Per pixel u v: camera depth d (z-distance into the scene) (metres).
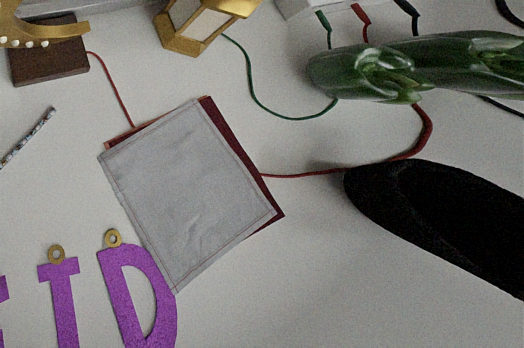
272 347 0.400
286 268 0.426
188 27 0.475
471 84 0.482
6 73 0.497
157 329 0.389
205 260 0.417
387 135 0.503
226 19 0.433
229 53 0.537
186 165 0.457
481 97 0.536
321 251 0.437
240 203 0.446
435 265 0.450
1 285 0.392
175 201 0.441
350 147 0.491
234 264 0.421
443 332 0.429
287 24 0.567
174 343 0.387
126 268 0.410
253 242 0.432
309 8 0.525
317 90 0.523
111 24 0.542
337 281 0.429
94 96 0.493
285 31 0.561
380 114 0.515
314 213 0.453
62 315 0.386
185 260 0.415
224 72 0.523
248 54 0.539
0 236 0.414
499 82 0.469
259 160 0.474
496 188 0.415
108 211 0.434
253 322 0.404
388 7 0.594
